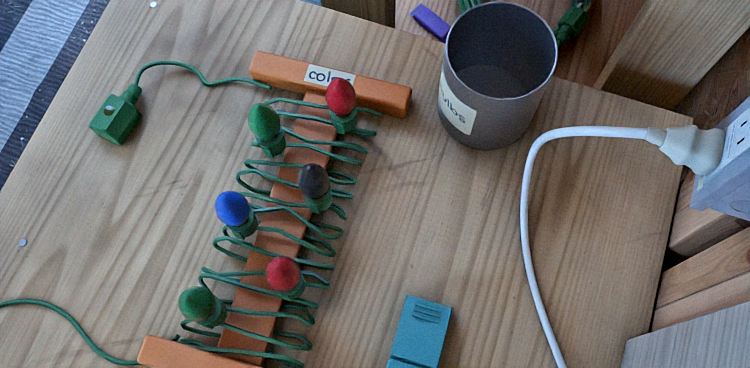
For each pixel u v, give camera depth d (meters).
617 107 0.685
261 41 0.717
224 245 0.640
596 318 0.612
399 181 0.660
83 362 0.604
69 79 0.704
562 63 0.986
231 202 0.536
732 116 0.446
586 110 0.684
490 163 0.665
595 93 0.691
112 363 0.603
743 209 0.451
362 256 0.634
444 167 0.664
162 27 0.724
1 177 1.520
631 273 0.625
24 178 0.666
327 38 0.717
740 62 0.866
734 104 0.839
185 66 0.698
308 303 0.596
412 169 0.664
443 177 0.661
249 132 0.680
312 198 0.571
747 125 0.413
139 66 0.708
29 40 1.644
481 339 0.606
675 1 0.609
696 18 0.620
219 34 0.721
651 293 0.619
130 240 0.642
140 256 0.637
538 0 1.024
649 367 0.523
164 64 0.696
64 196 0.659
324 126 0.661
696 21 0.623
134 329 0.613
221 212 0.541
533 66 0.648
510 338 0.606
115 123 0.655
